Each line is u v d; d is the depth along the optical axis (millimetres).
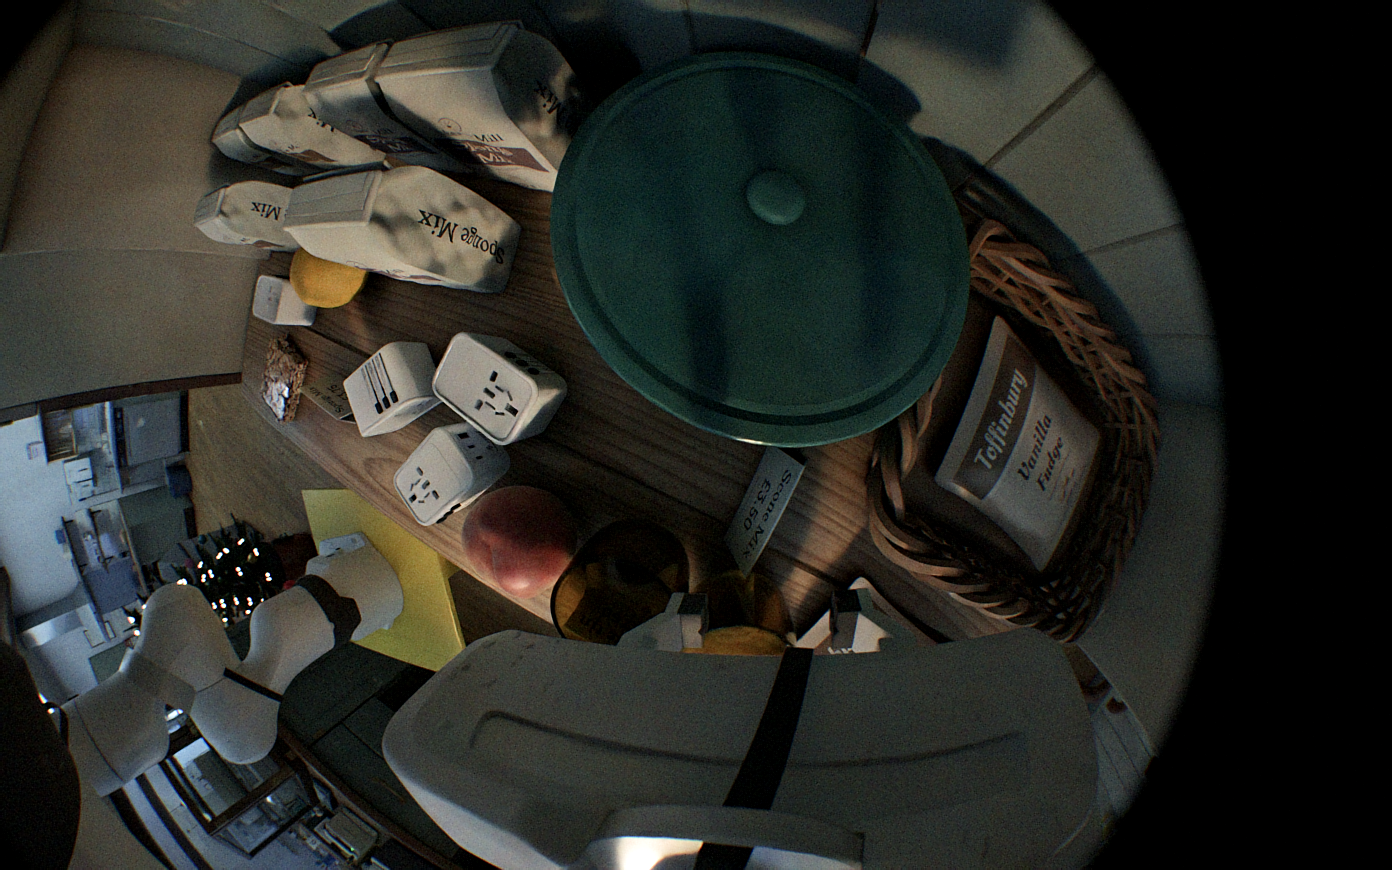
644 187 143
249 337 453
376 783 859
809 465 226
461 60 114
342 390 356
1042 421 112
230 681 310
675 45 148
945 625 192
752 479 244
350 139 259
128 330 292
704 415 155
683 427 256
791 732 59
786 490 197
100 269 213
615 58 182
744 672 89
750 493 240
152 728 189
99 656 2161
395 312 331
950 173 115
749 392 146
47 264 131
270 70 203
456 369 256
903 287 109
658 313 154
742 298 139
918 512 185
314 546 1978
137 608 2847
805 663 82
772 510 206
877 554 214
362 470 388
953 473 162
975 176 99
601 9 130
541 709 95
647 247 149
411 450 353
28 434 1228
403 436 354
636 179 143
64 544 1751
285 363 385
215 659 305
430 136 188
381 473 376
